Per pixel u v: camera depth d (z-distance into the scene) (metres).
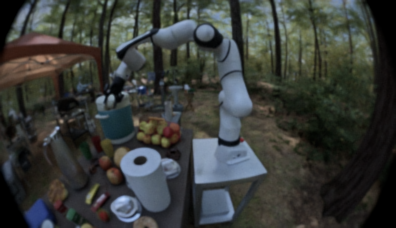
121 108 0.673
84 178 0.318
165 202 0.324
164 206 0.323
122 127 0.695
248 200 0.593
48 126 1.960
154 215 0.294
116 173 0.392
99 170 0.438
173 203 0.357
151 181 0.260
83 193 0.269
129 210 0.273
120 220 0.234
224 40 0.424
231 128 0.545
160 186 0.292
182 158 0.629
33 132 0.998
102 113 0.603
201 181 0.478
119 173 0.408
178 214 0.312
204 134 2.556
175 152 0.640
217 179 0.487
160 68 6.513
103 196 0.292
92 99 5.269
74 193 0.240
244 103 0.431
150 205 0.289
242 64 3.612
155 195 0.281
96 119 3.050
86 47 1.397
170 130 0.684
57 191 0.164
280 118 3.421
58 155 0.218
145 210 0.307
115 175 0.382
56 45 0.680
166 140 0.686
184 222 0.463
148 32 0.421
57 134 0.232
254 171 0.513
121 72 0.523
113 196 0.326
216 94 7.136
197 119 3.351
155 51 6.093
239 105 0.434
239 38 3.289
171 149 0.661
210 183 0.475
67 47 0.936
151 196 0.274
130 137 0.772
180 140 0.772
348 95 1.534
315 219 0.400
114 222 0.215
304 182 0.994
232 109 0.454
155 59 6.288
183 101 5.328
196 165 0.582
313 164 1.247
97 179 0.379
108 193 0.324
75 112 1.572
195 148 0.729
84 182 0.308
